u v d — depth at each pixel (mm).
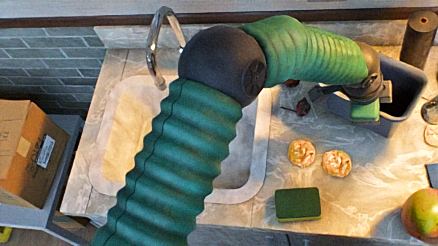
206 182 455
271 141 1101
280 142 1096
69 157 1641
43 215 1536
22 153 1424
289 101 1142
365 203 991
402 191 988
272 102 1150
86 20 1247
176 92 461
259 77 468
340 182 1023
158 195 433
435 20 934
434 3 1030
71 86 1616
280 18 538
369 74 694
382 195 992
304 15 1113
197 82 454
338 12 1089
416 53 988
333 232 977
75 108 1775
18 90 1699
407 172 1004
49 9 1238
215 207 1053
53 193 1567
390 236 951
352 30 1121
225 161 1253
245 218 1028
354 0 1055
